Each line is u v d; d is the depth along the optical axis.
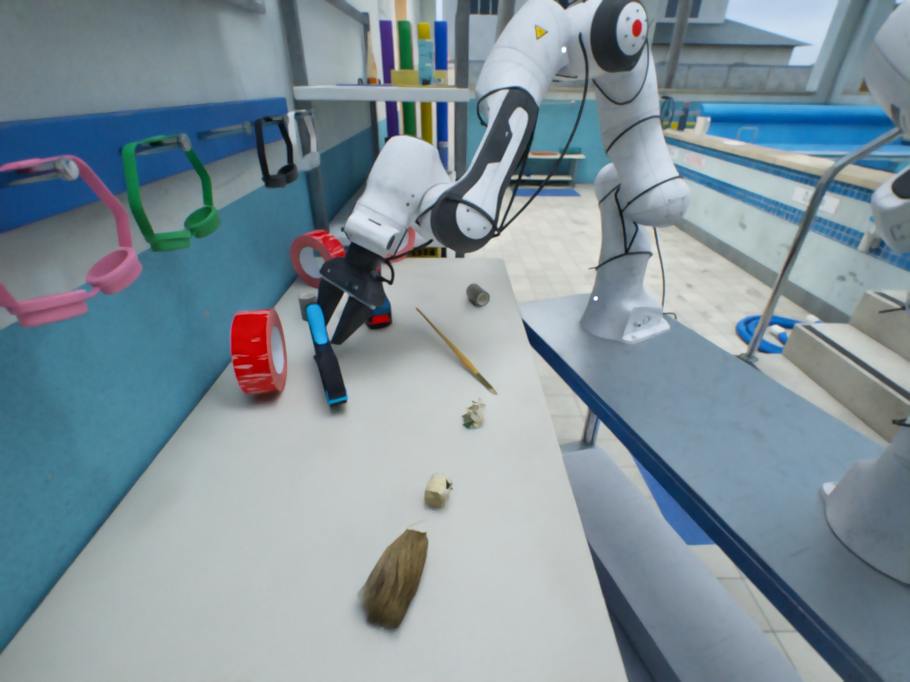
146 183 0.537
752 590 1.295
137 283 0.555
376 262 0.681
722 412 0.828
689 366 0.962
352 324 0.669
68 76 0.454
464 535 0.484
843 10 5.518
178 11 0.636
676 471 0.701
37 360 0.421
